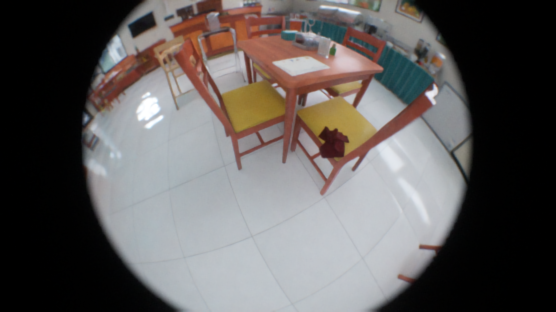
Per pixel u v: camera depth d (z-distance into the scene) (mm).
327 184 748
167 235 653
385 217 743
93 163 872
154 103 1620
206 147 1128
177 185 905
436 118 1165
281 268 607
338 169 591
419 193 799
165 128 1276
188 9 2162
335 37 2340
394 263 495
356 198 864
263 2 3027
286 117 603
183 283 448
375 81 1989
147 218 691
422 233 565
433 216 618
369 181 935
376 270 505
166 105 1546
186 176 958
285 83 410
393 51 1394
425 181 858
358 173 982
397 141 1173
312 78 419
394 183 900
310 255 653
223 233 731
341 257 622
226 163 1042
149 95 1816
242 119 699
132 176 891
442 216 574
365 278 487
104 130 1337
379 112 1446
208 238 698
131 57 2059
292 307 420
